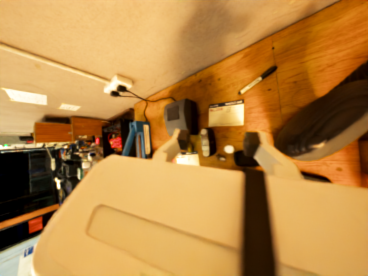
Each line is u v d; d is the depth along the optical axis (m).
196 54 0.500
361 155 0.306
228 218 0.057
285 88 0.402
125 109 1.134
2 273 3.727
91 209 0.075
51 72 0.530
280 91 0.411
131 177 0.084
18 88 0.629
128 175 0.086
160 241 0.058
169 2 0.307
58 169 6.049
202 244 0.055
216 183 0.069
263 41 0.437
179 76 0.654
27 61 0.455
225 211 0.059
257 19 0.371
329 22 0.339
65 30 0.353
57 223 0.067
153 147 0.849
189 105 0.555
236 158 0.489
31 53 0.421
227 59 0.518
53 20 0.323
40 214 7.268
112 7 0.306
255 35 0.430
